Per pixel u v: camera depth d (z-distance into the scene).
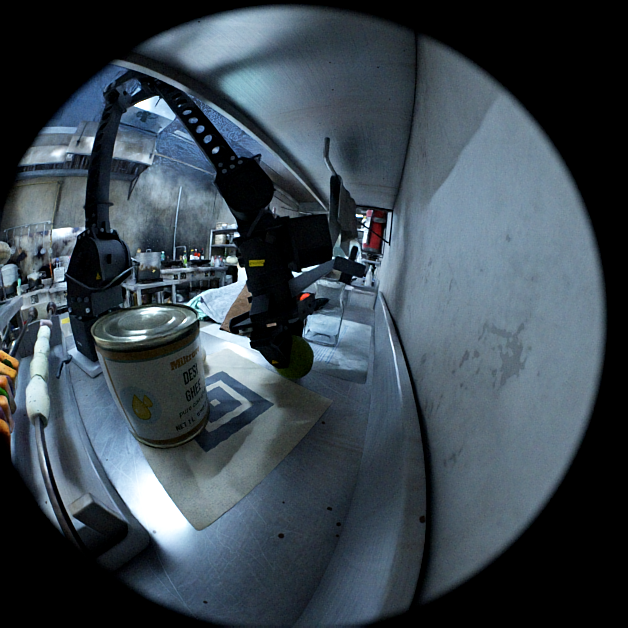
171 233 2.521
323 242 0.222
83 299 0.159
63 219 0.845
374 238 1.131
